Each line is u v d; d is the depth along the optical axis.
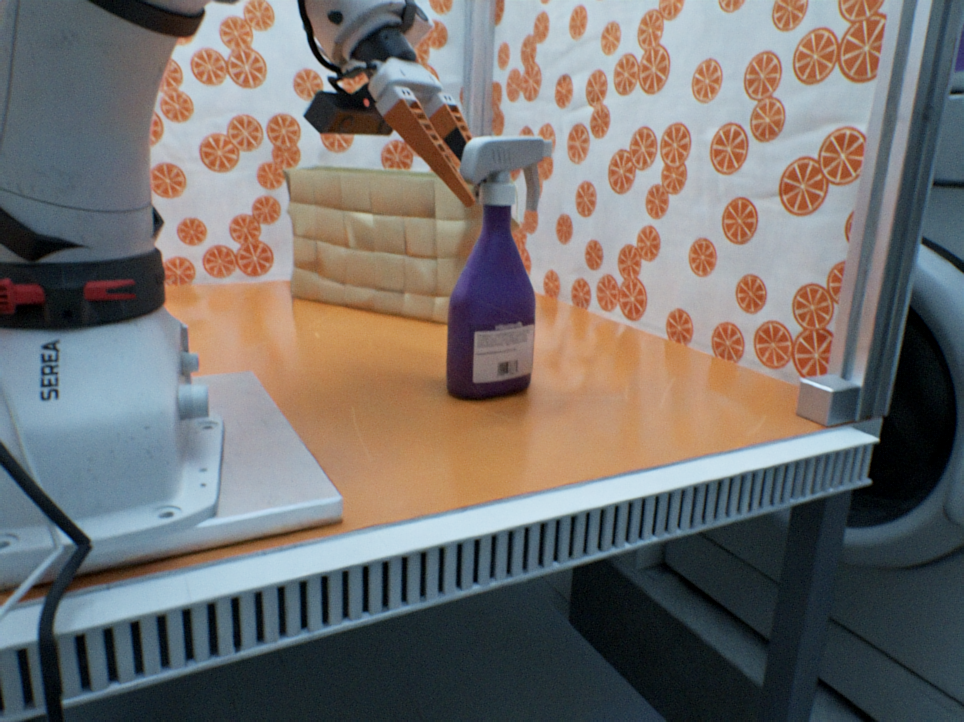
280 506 0.450
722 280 0.868
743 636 1.187
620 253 1.030
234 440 0.545
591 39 1.044
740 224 0.836
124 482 0.412
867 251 0.669
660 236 0.955
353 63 0.622
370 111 0.699
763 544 1.144
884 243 0.646
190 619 0.396
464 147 0.704
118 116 0.437
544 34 1.146
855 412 0.683
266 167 1.195
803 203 0.760
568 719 1.012
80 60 0.405
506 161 0.668
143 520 0.410
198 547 0.429
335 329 0.942
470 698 1.044
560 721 1.008
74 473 0.398
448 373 0.709
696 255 0.901
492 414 0.668
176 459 0.437
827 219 0.738
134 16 0.397
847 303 0.682
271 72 1.163
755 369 0.836
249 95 1.156
